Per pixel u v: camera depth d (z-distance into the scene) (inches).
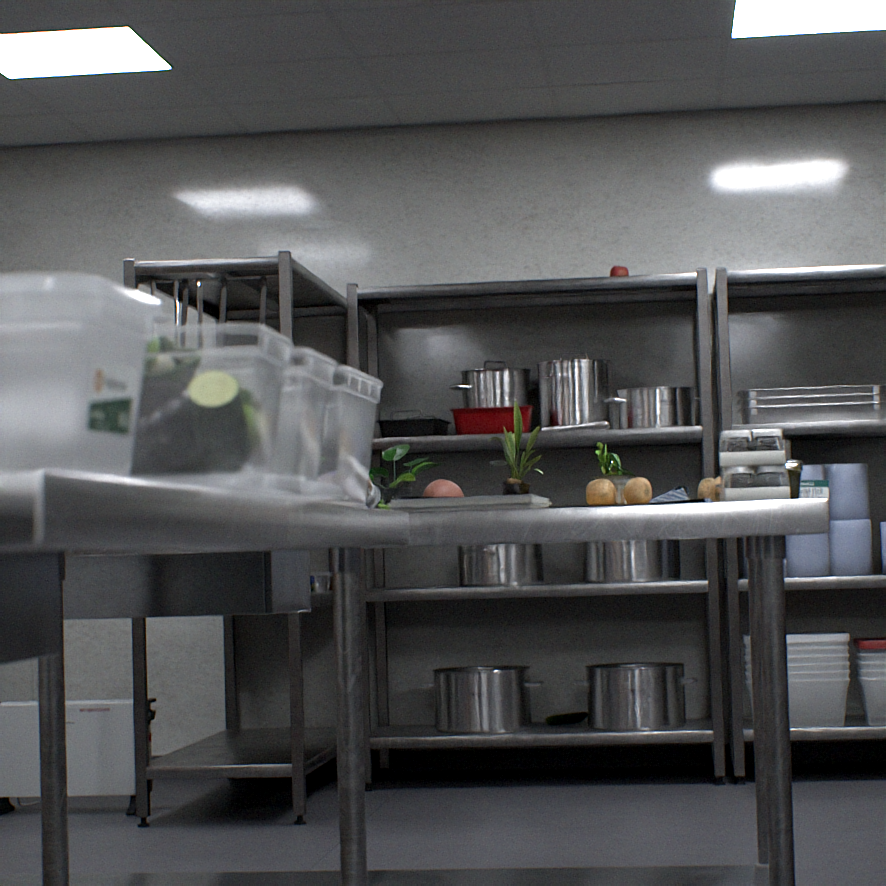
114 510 57.14
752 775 297.81
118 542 57.44
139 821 266.52
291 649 259.50
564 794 281.93
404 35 261.64
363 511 103.23
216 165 320.81
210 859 231.07
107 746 275.69
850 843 228.36
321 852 233.96
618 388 312.49
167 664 318.22
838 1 250.30
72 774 276.05
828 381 309.10
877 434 306.71
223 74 279.78
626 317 312.82
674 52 274.99
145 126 311.85
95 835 254.14
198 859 231.34
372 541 105.95
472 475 314.34
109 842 247.45
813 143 310.89
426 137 317.39
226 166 320.63
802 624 307.96
